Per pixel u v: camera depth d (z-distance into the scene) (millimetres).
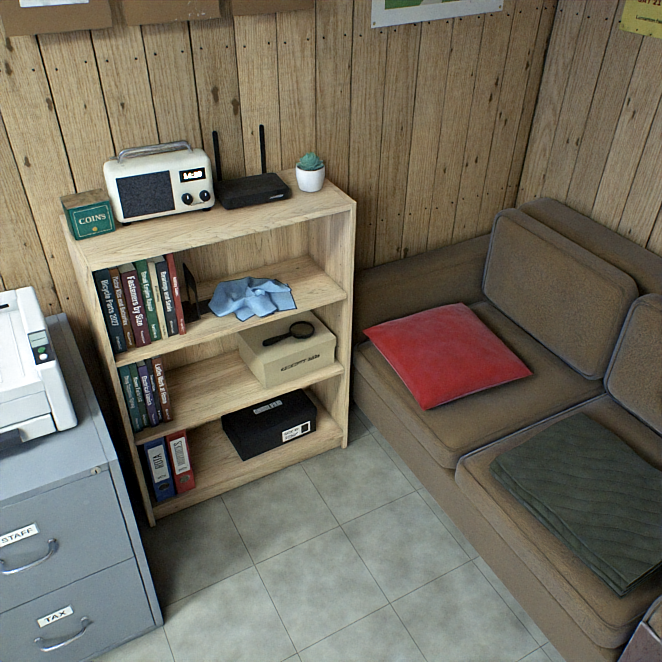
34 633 1592
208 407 1988
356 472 2291
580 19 2043
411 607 1894
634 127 1980
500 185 2442
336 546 2052
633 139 1994
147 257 1557
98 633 1716
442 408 1942
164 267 1649
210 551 2032
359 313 2189
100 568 1579
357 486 2242
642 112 1942
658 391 1785
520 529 1634
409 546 2055
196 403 2002
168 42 1594
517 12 2048
